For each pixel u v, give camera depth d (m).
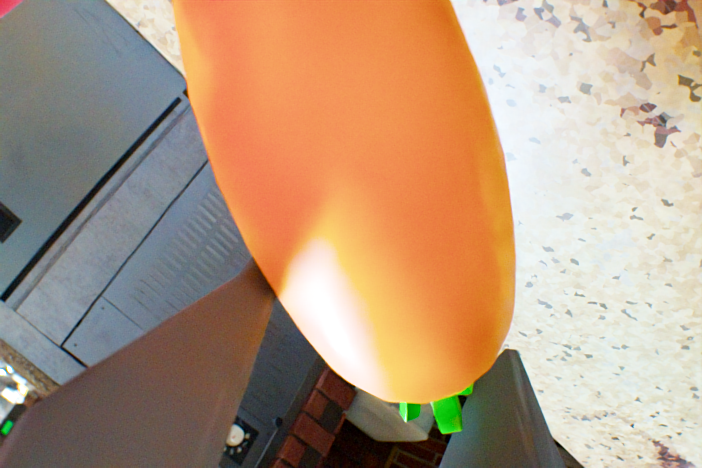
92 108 1.212
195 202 1.311
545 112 0.135
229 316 0.088
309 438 1.333
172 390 0.071
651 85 0.118
